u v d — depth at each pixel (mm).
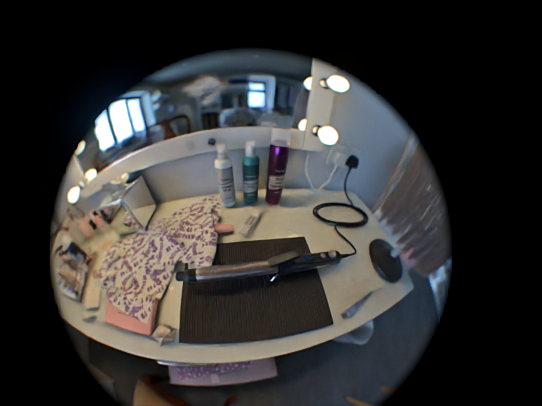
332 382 588
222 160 271
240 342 195
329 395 527
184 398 531
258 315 222
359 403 328
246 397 579
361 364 620
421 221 115
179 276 205
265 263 229
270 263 226
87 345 502
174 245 285
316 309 224
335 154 334
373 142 277
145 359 655
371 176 412
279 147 249
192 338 195
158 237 291
